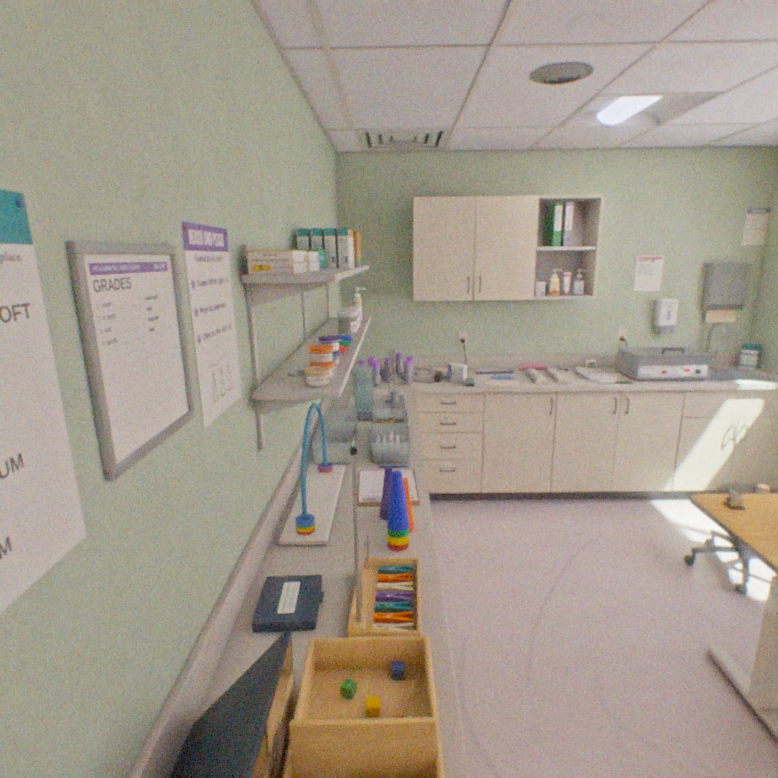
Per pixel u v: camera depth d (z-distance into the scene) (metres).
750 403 3.553
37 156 0.603
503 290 3.634
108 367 0.737
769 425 3.593
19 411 0.567
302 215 2.344
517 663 2.291
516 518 3.559
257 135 1.582
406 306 3.995
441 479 3.708
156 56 0.910
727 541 3.025
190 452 1.041
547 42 1.849
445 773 0.882
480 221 3.518
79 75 0.686
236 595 1.260
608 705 2.071
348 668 1.094
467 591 2.789
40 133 0.609
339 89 2.319
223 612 1.165
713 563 3.011
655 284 3.940
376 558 1.442
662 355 3.536
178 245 0.994
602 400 3.553
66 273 0.654
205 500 1.119
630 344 4.060
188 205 1.045
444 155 3.720
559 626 2.516
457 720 0.983
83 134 0.693
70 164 0.665
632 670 2.244
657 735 1.939
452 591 2.791
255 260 1.361
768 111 2.790
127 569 0.793
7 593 0.547
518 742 1.918
